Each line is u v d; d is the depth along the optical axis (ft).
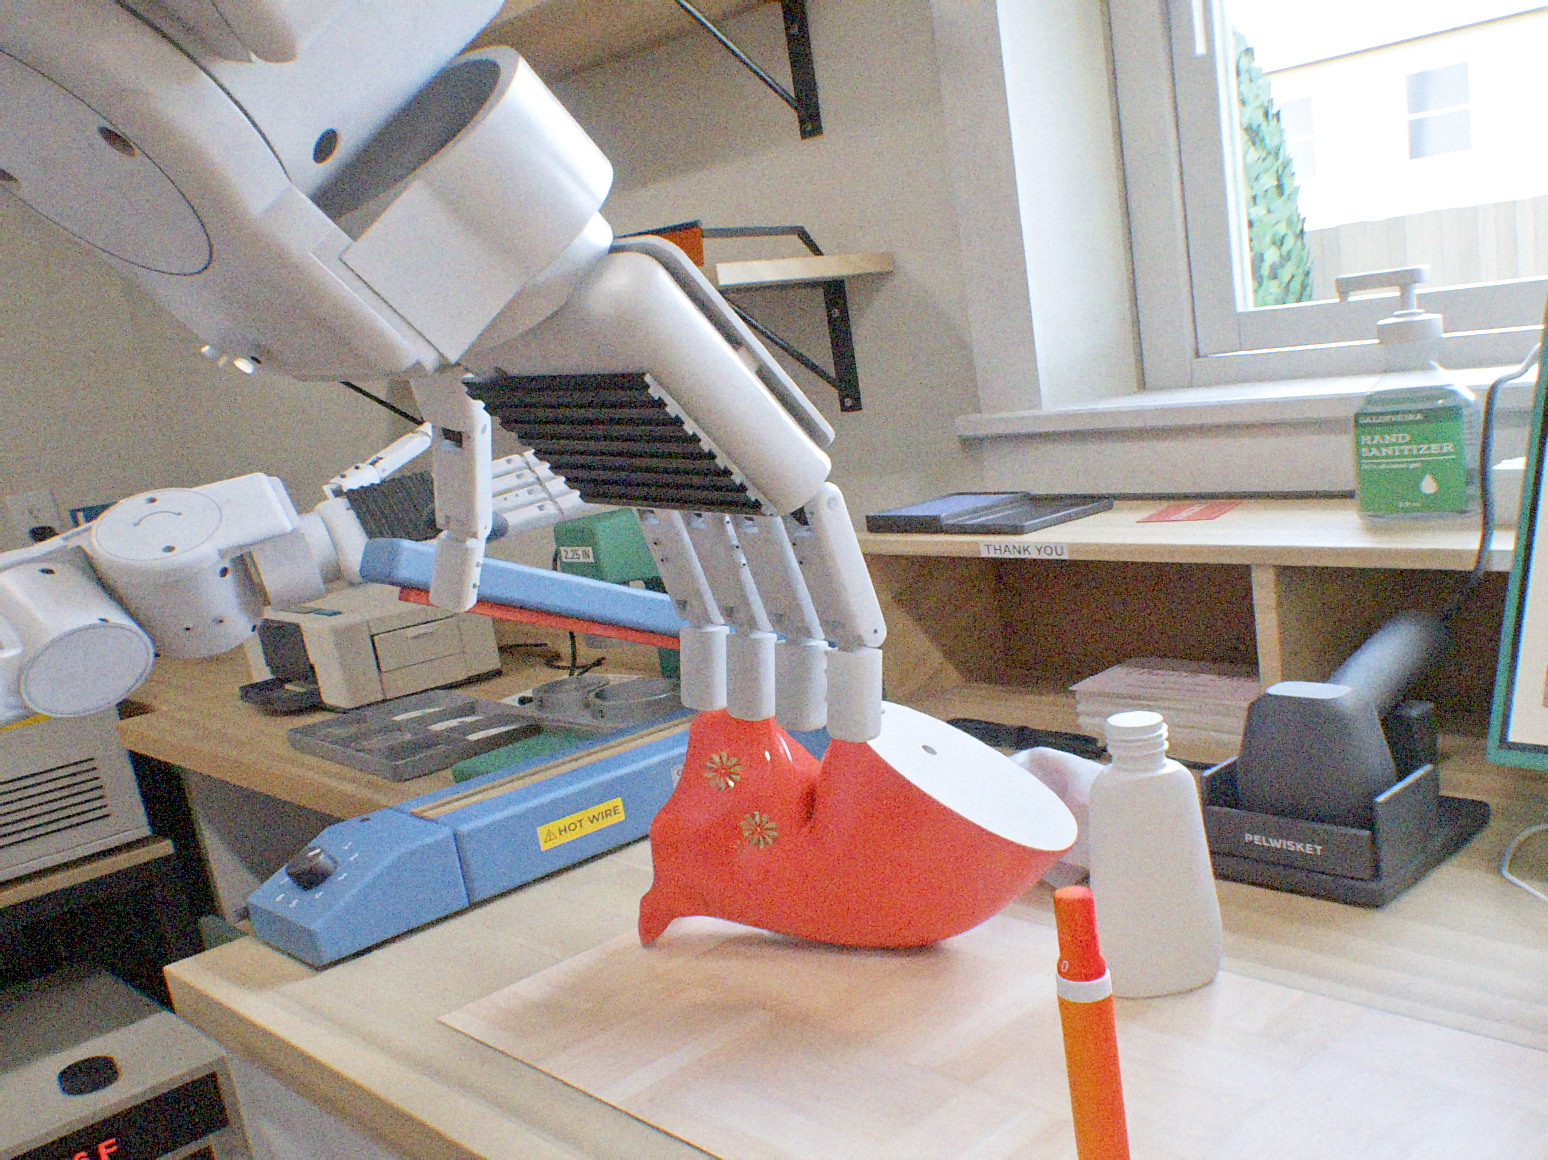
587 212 1.010
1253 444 3.306
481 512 1.471
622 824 2.799
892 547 3.373
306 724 4.647
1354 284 2.712
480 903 2.635
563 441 1.230
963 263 3.740
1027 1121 1.698
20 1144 4.902
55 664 2.656
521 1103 1.892
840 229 4.075
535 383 1.160
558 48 4.259
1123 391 3.956
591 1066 1.962
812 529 1.225
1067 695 3.565
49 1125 4.990
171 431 7.881
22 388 7.502
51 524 7.622
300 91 0.851
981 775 2.127
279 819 5.708
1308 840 2.185
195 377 7.462
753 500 1.163
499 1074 1.978
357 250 0.909
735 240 4.384
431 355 0.958
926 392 4.015
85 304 7.686
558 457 1.268
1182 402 3.368
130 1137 5.151
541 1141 1.792
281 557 2.839
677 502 1.240
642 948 2.336
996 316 3.713
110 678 2.765
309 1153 2.352
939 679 3.736
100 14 0.761
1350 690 2.211
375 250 0.917
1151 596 3.526
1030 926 2.238
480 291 0.976
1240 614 3.365
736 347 1.129
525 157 0.967
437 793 2.779
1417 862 2.208
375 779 4.122
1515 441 2.898
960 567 3.765
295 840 5.759
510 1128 1.832
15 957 7.658
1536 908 2.095
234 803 5.578
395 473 6.255
